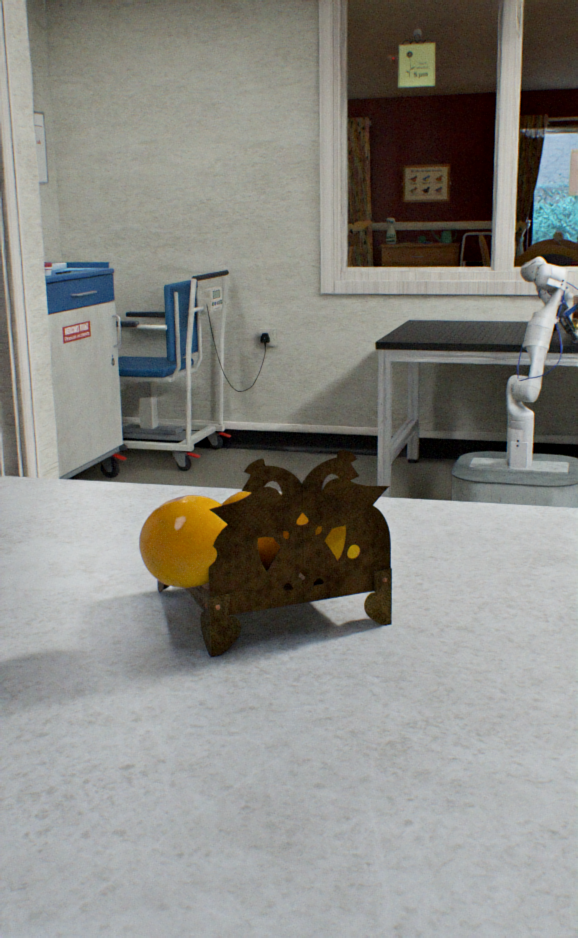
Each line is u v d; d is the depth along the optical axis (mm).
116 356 4825
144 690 754
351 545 835
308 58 4948
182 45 5098
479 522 1139
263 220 5189
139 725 703
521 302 4938
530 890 528
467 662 791
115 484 1322
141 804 609
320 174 5039
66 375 4358
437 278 5016
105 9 5162
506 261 4925
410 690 747
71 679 774
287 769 645
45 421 2776
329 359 5262
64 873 547
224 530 789
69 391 4391
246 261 5263
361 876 541
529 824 584
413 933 498
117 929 504
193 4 5038
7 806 610
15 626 874
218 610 801
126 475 4968
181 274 5375
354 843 569
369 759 655
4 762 659
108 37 5191
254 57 5016
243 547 799
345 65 4946
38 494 1281
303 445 5403
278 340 5313
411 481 4774
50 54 5294
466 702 728
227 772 642
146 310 5475
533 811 596
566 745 668
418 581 963
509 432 3752
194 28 5063
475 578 969
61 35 5255
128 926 506
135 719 711
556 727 691
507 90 4750
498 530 1110
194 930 502
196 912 515
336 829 582
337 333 5219
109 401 4775
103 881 540
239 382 5425
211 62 5079
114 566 1017
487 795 613
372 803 607
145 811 602
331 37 4877
